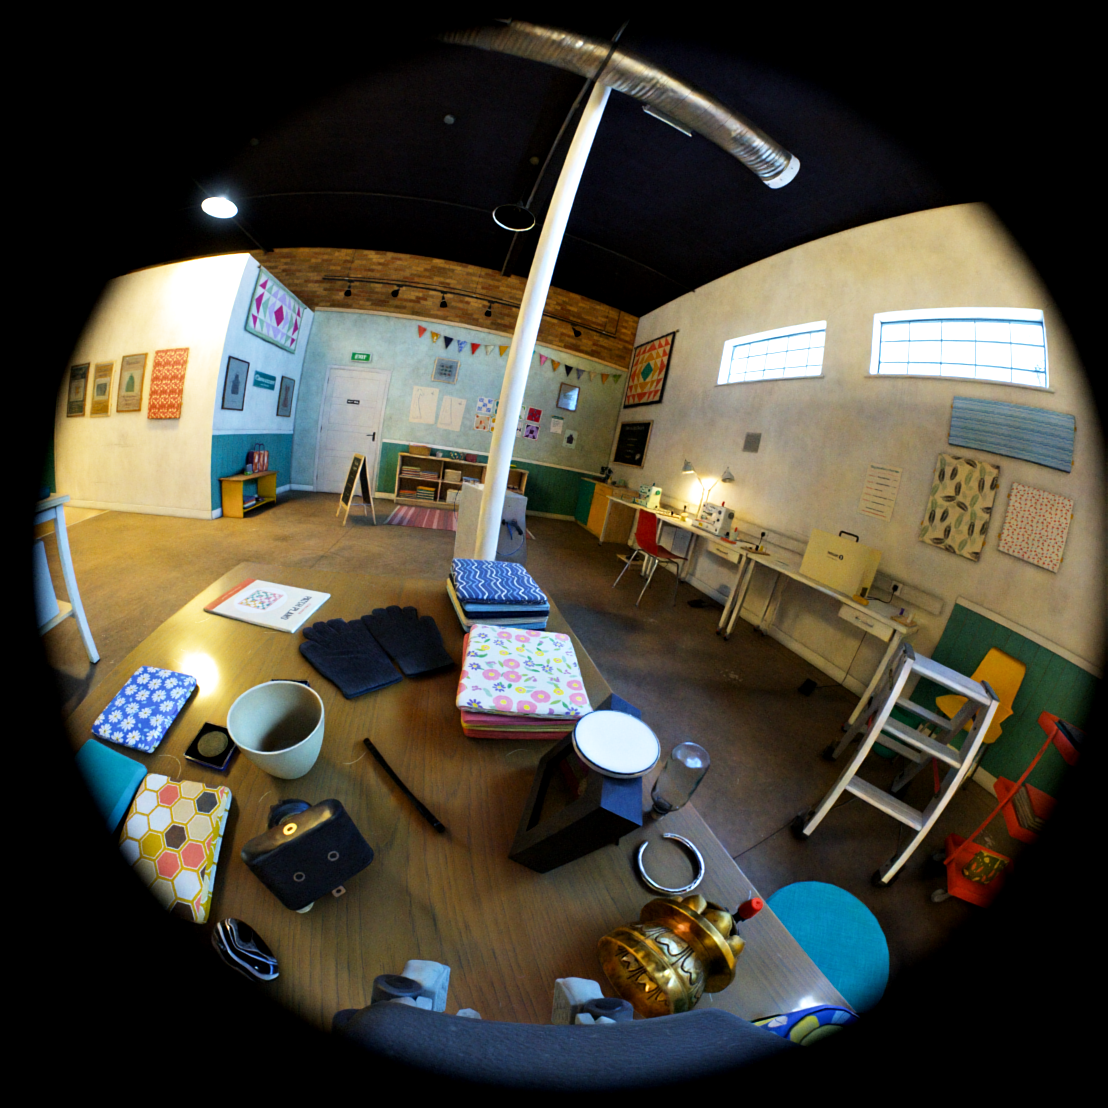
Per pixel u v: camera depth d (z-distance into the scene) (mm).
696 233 2707
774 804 1035
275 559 2117
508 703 357
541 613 608
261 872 102
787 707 1735
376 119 1128
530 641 496
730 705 1709
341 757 270
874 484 1965
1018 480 941
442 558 3048
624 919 180
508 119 1387
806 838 807
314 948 93
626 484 5578
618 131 1469
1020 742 724
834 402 2257
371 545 2940
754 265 2898
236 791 175
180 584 1340
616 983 121
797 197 1630
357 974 89
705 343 3826
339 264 3449
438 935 141
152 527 1802
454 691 428
